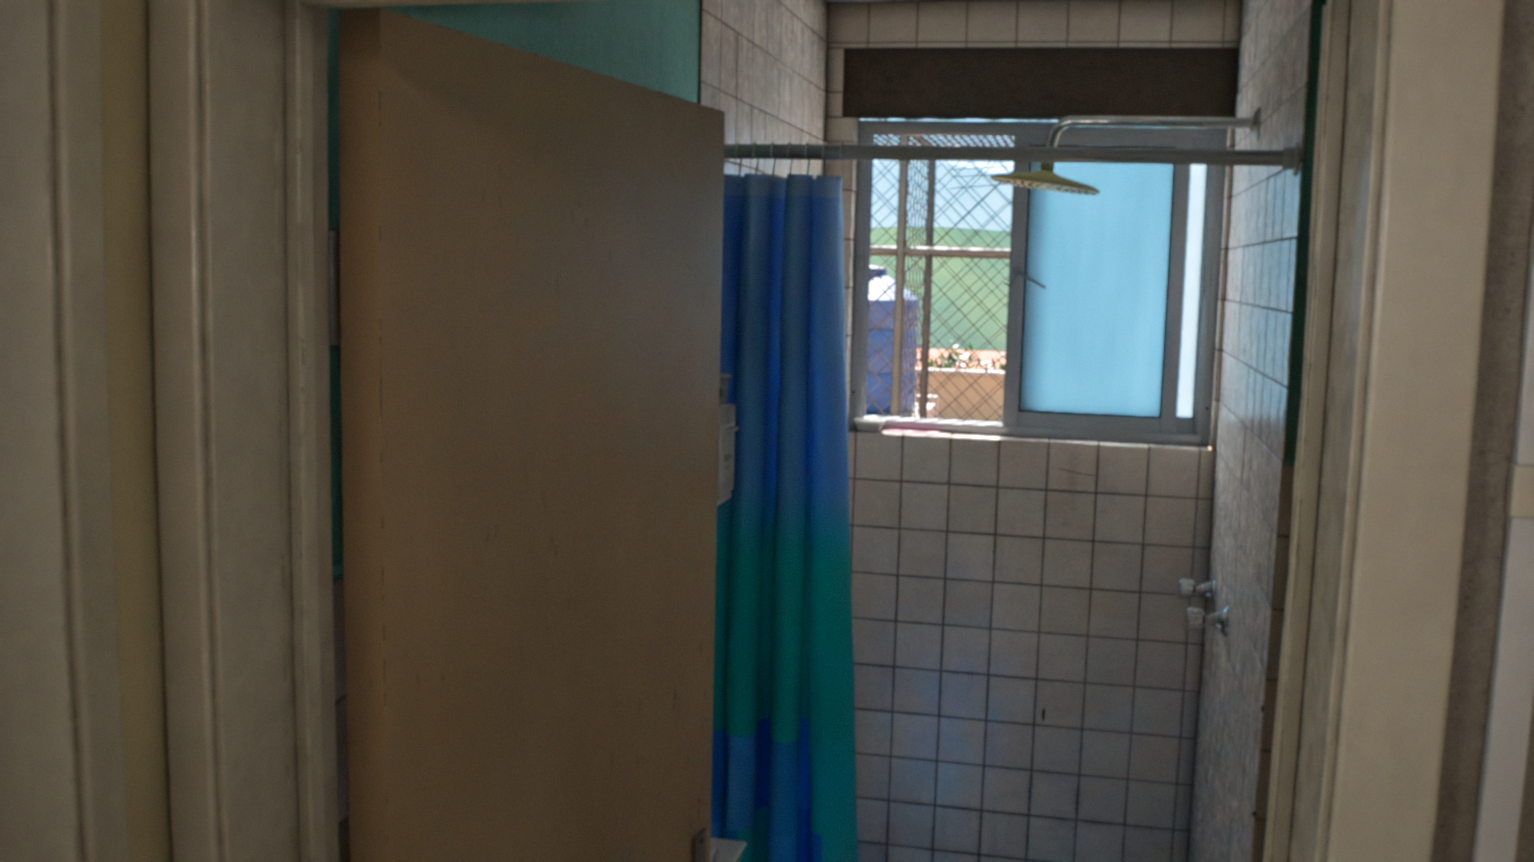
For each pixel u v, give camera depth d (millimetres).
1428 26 743
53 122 834
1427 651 780
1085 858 3313
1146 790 3263
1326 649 824
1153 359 3215
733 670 2316
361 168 1073
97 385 876
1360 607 786
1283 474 2098
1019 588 3275
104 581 891
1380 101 760
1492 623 852
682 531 1693
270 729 1032
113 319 905
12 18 826
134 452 932
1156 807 3262
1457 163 748
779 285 2350
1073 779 3299
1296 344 2077
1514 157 819
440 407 1171
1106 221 3203
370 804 1136
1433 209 753
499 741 1300
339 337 1197
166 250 930
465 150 1180
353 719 1132
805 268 2225
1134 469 3185
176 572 957
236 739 989
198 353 935
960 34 3159
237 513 978
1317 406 873
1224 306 3102
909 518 3314
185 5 906
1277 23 2384
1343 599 795
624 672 1559
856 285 3335
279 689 1042
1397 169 755
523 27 1542
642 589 1591
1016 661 3296
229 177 948
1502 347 833
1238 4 3019
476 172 1199
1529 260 753
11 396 856
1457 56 741
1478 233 749
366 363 1090
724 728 2367
